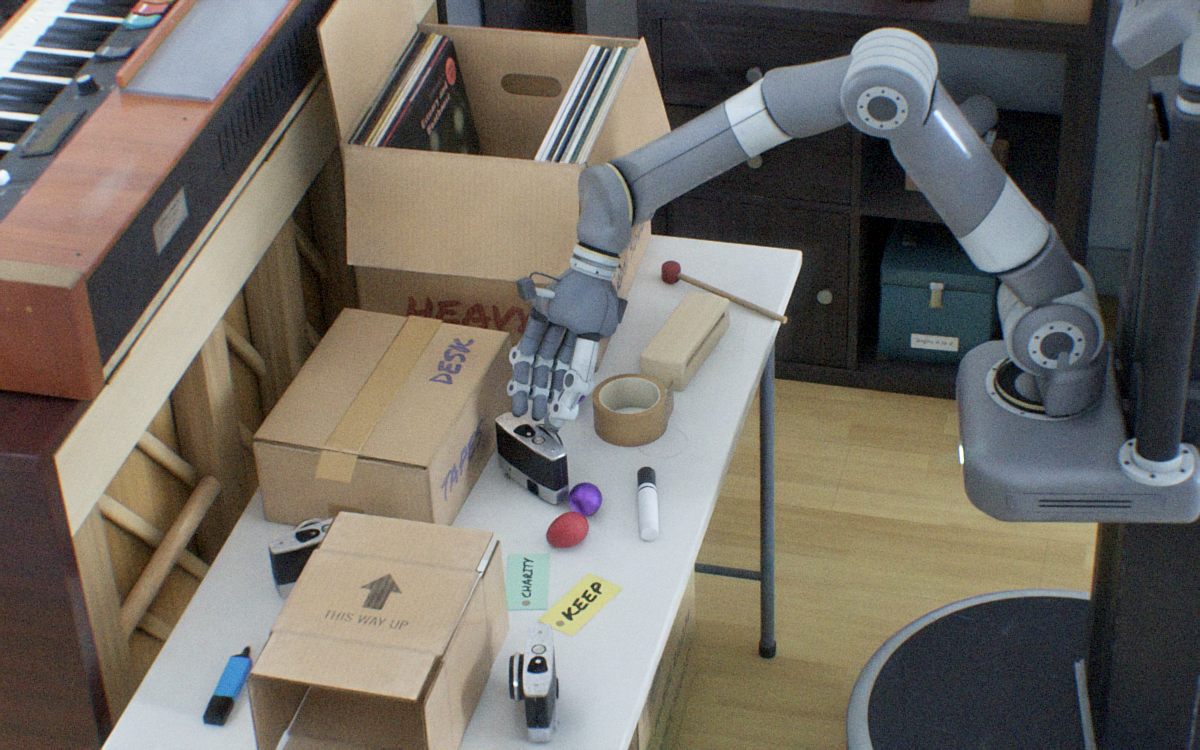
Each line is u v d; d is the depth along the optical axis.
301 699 2.857
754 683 3.944
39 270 2.678
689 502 3.140
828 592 4.114
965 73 4.595
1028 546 4.189
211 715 2.838
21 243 2.735
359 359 3.190
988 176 2.922
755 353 3.396
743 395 3.319
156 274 2.864
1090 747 3.421
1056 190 4.219
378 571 2.804
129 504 3.057
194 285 3.029
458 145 3.507
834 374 4.564
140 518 3.054
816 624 4.051
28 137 2.977
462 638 2.750
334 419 3.087
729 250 3.607
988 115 4.478
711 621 4.067
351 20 3.260
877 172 4.430
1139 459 2.974
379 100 3.354
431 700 2.657
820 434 4.462
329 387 3.143
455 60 3.505
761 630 3.966
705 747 3.832
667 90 4.302
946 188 2.916
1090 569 4.135
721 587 4.134
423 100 3.384
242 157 3.073
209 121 2.958
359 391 3.131
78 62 3.160
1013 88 4.588
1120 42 2.570
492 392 3.192
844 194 4.334
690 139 2.983
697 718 3.885
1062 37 4.049
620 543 3.080
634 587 3.012
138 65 3.022
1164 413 2.923
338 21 3.214
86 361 2.709
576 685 2.876
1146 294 2.980
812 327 4.518
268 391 3.425
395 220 3.268
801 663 3.977
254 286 3.321
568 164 3.184
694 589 3.872
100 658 2.893
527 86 3.553
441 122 3.446
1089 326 3.010
